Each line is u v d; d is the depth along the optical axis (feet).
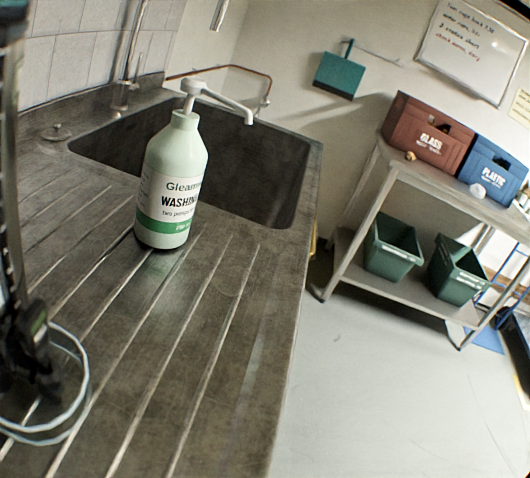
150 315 1.252
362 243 7.028
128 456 0.797
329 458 3.751
